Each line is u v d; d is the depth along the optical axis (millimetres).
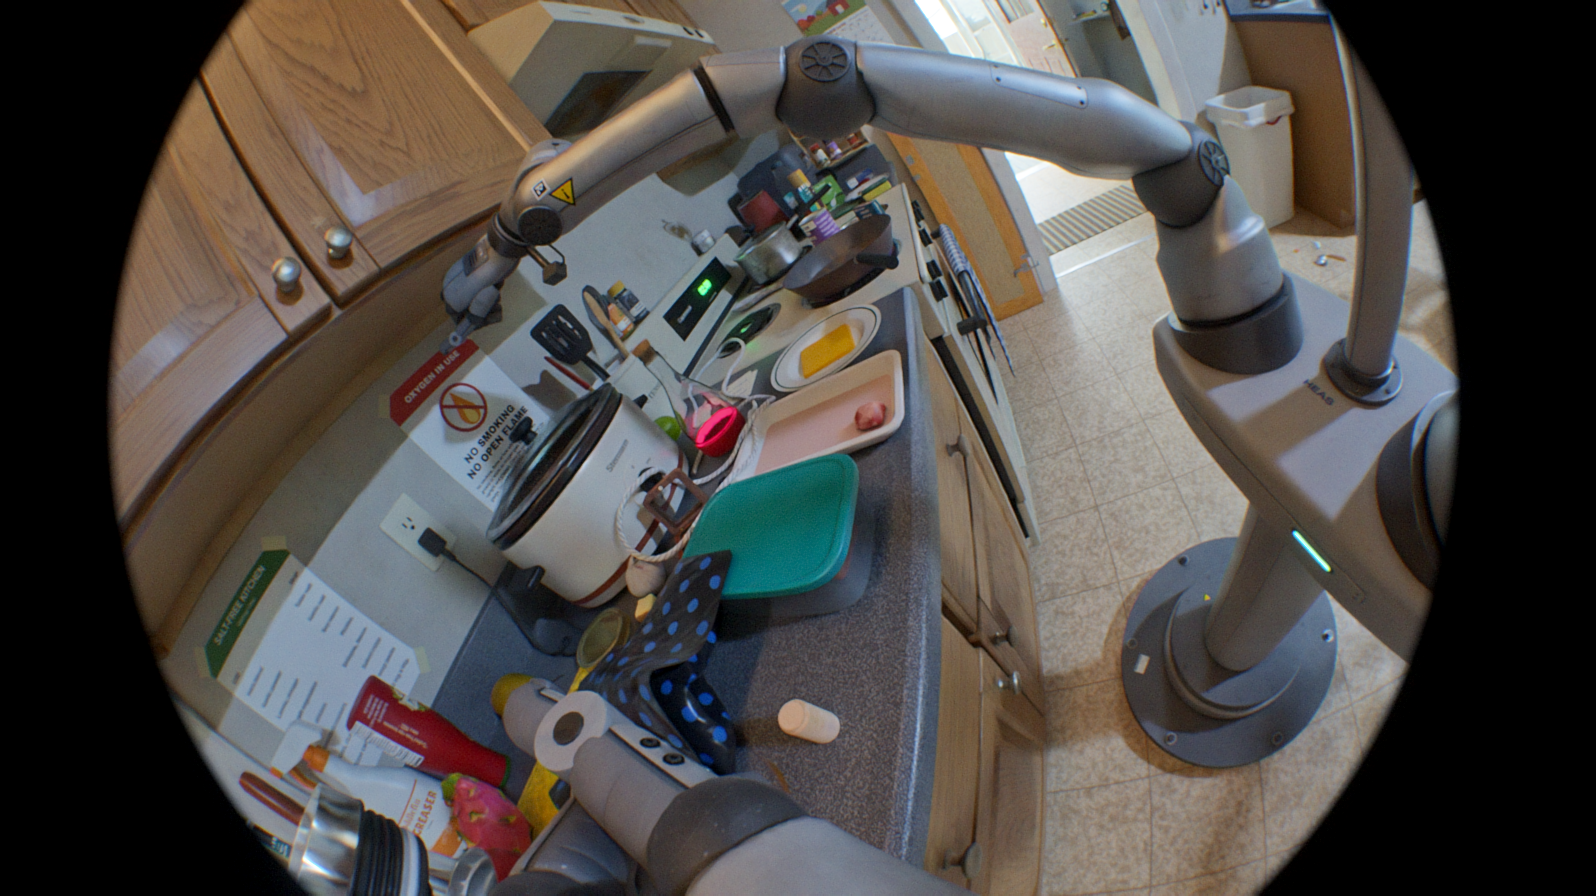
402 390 520
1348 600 123
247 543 258
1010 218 1605
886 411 441
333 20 216
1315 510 162
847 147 1592
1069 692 742
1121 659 682
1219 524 723
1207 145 224
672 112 291
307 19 181
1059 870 445
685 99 286
